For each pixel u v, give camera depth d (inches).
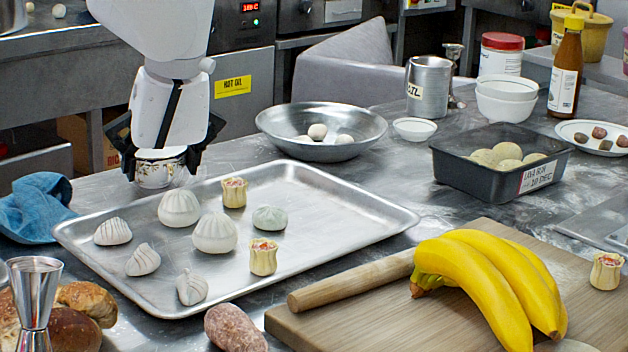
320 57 91.62
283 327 32.19
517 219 44.42
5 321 28.56
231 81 110.04
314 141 53.71
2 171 74.39
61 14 73.10
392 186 47.79
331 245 40.53
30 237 38.96
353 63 90.24
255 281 36.92
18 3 67.00
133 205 41.77
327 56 94.73
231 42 107.94
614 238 41.38
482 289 29.66
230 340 30.84
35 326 25.90
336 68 90.83
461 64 139.80
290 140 48.66
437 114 59.49
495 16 166.00
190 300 34.55
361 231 42.12
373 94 89.95
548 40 135.08
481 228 40.95
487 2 131.74
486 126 51.67
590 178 50.56
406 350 30.84
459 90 66.96
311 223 42.69
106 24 36.39
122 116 41.90
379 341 31.33
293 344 31.99
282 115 54.58
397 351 30.75
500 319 29.07
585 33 63.36
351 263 39.00
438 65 60.61
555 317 29.24
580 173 51.26
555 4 122.40
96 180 46.48
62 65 71.70
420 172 50.00
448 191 47.52
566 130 57.24
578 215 44.51
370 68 89.51
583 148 54.59
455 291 35.09
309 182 47.09
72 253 36.84
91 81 74.26
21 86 69.60
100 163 100.69
